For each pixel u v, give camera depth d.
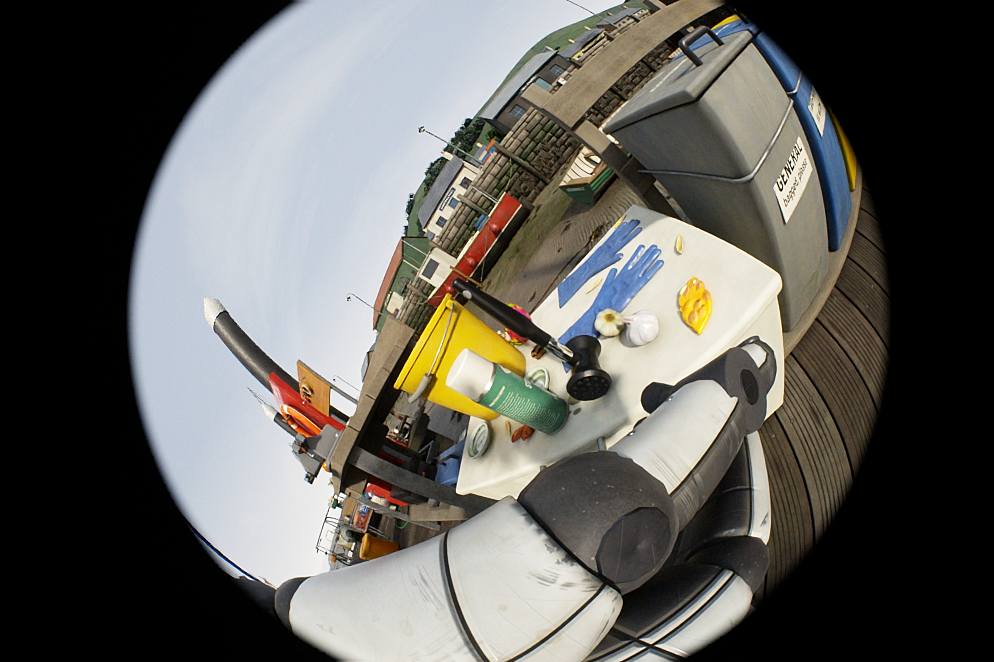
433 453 2.744
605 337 0.384
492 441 0.500
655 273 0.347
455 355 0.474
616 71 0.360
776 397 0.274
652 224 0.416
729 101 0.118
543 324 0.627
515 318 0.288
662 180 0.459
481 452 0.472
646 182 0.540
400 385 0.466
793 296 0.268
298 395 1.412
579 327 0.455
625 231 0.486
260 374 1.863
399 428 4.121
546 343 0.306
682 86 0.140
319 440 0.482
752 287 0.172
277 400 1.489
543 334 0.305
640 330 0.274
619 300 0.388
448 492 0.567
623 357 0.322
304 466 0.397
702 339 0.216
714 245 0.249
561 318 0.559
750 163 0.164
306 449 0.466
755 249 0.290
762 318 0.179
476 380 0.302
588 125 0.487
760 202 0.194
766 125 0.110
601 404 0.308
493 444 0.489
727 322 0.192
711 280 0.236
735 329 0.181
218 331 1.543
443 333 0.468
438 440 4.516
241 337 1.810
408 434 4.462
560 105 0.451
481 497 0.612
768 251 0.247
